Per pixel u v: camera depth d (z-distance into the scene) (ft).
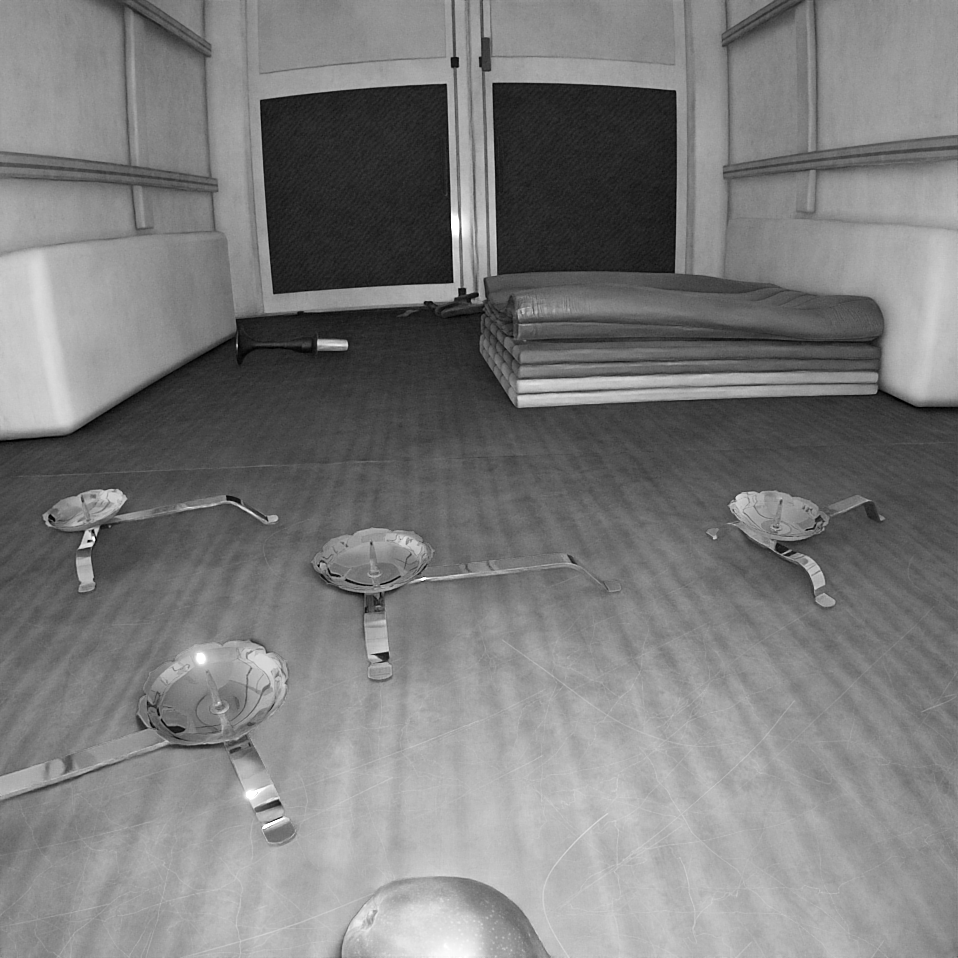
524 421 2.855
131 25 3.997
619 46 6.087
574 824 0.901
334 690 1.226
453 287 7.239
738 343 3.146
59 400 2.802
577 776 0.998
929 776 0.870
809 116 4.471
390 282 7.140
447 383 3.554
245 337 4.227
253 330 5.944
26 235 3.239
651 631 1.377
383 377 3.750
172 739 0.862
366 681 1.253
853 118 3.970
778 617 1.384
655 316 3.007
